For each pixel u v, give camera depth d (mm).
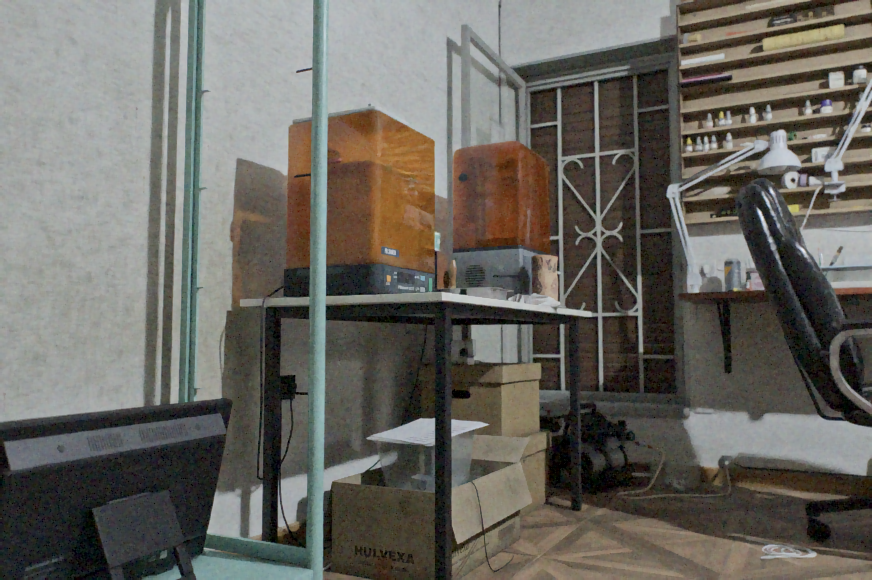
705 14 3234
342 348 2390
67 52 1537
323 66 1574
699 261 3173
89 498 1225
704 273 3160
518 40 3658
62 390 1499
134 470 1306
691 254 3080
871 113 2885
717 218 3082
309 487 1510
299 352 2191
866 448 2844
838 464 2884
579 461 2594
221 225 1919
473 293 2026
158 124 1745
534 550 2097
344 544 1886
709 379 3130
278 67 2150
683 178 3160
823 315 2036
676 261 3392
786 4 3012
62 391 1499
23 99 1447
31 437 1136
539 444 2636
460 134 3258
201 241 1855
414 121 2881
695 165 3211
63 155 1520
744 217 2166
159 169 1743
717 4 3195
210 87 1902
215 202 1903
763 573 1886
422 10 2974
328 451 2302
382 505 1839
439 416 1687
